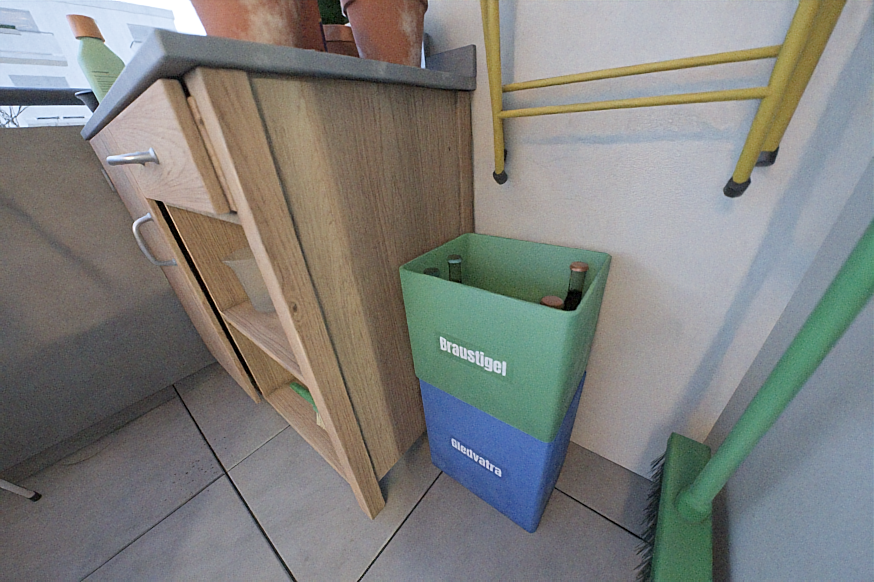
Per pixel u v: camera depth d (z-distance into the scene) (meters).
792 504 0.283
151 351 1.060
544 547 0.613
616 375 0.650
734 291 0.458
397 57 0.479
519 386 0.440
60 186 0.800
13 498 0.765
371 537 0.651
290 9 0.337
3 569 0.624
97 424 0.978
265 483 0.772
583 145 0.500
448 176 0.592
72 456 0.872
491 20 0.419
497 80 0.462
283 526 0.680
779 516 0.296
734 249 0.436
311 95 0.347
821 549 0.233
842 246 0.332
